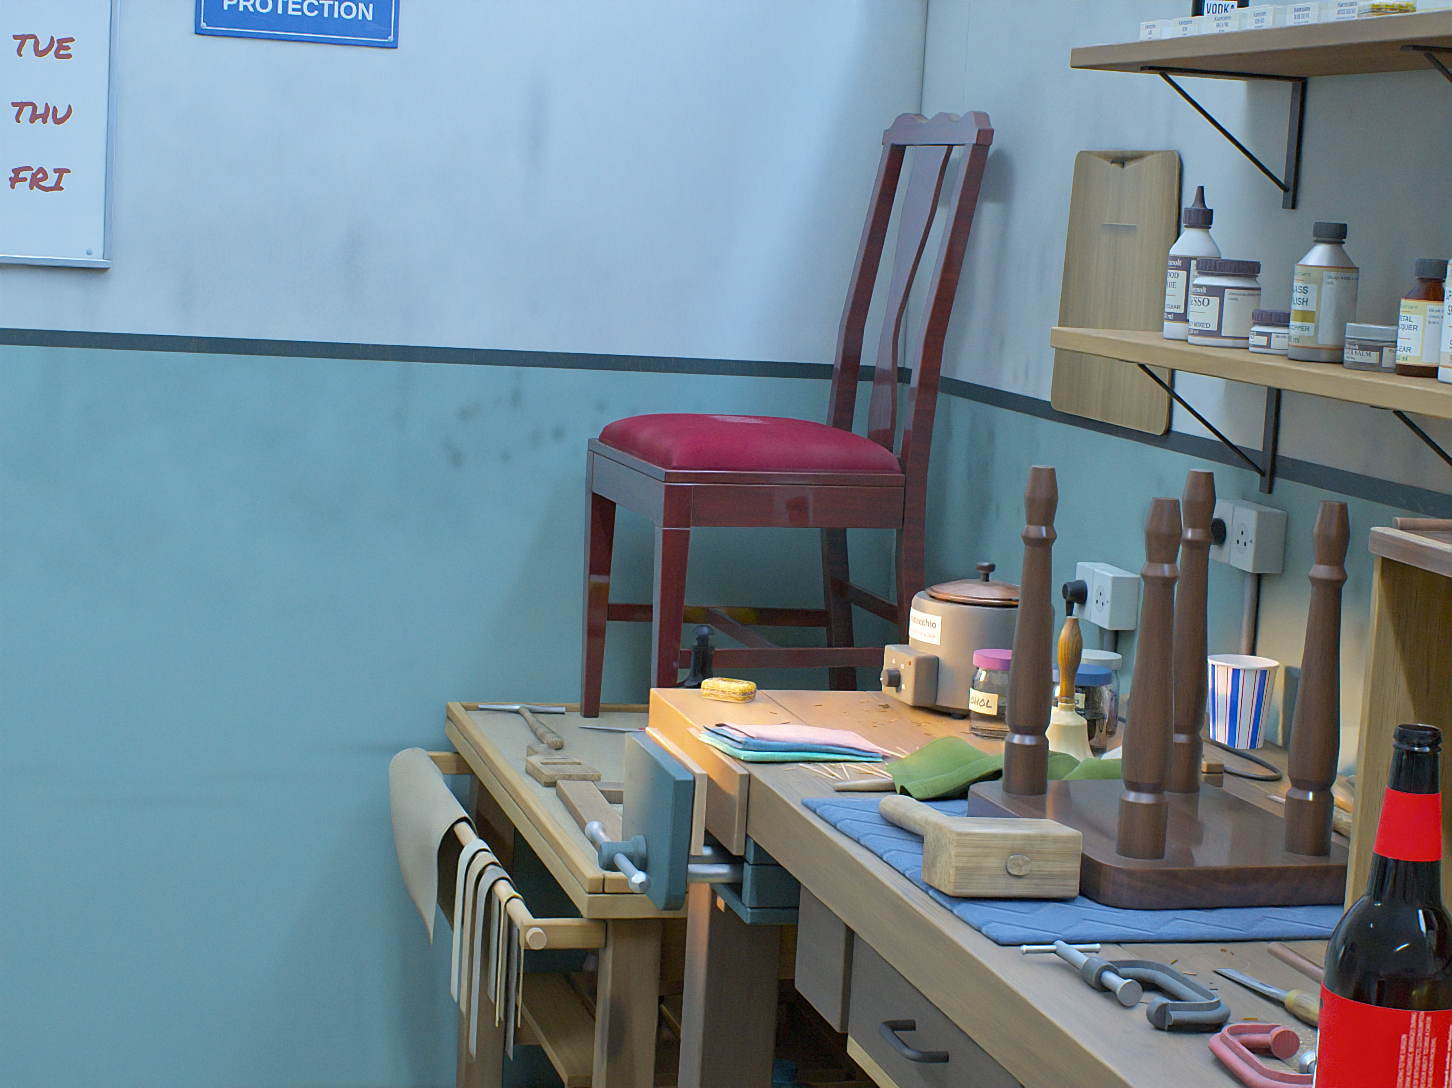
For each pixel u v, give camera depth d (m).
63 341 4.146
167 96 4.138
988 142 3.958
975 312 4.158
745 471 3.908
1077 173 3.749
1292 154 3.131
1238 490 3.259
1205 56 2.853
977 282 4.152
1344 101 3.028
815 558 4.483
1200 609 2.593
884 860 2.445
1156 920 2.274
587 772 3.820
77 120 4.098
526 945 3.326
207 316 4.195
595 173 4.313
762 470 3.929
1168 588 2.311
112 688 4.232
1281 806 2.783
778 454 3.939
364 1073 4.410
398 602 4.324
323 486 4.271
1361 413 2.972
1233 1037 1.927
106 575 4.208
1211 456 3.333
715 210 4.367
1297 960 2.171
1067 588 3.599
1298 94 3.121
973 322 4.165
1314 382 2.595
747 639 4.136
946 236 3.986
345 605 4.304
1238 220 3.280
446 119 4.245
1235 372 2.761
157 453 4.203
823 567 4.381
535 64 4.267
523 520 4.356
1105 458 3.653
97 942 4.278
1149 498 3.510
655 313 4.365
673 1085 3.932
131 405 4.184
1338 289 2.724
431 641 4.345
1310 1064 1.876
